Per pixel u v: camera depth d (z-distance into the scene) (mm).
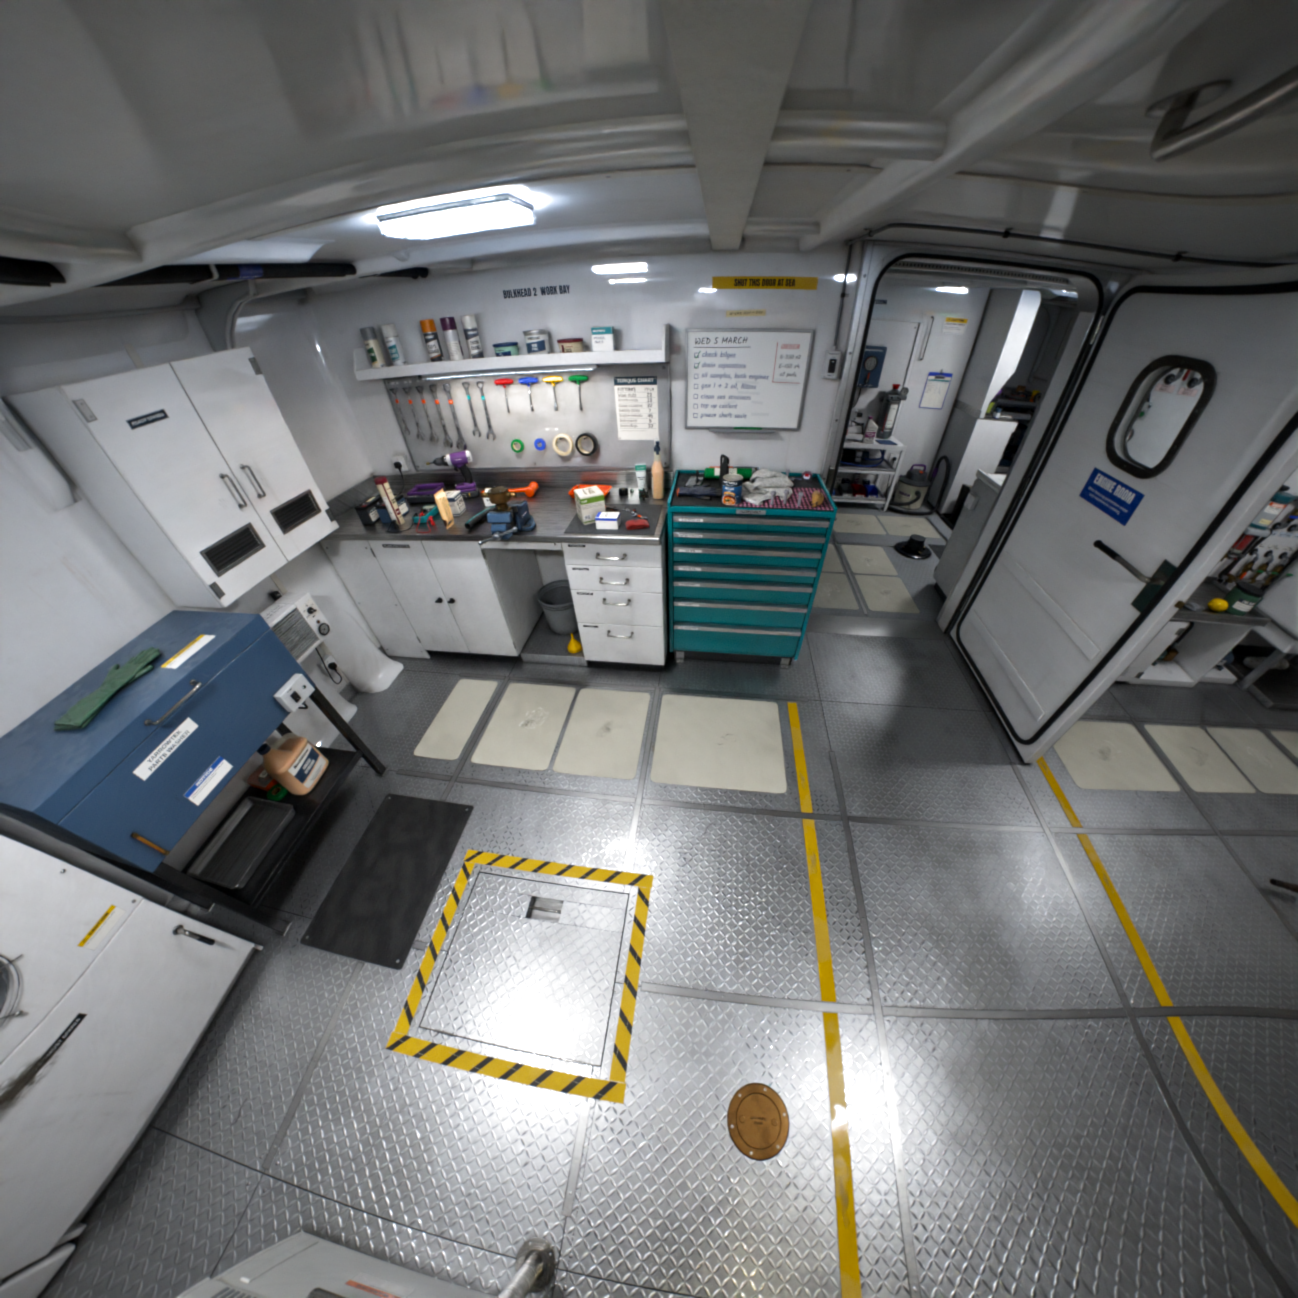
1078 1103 989
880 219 1042
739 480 1748
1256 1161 866
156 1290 788
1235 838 1505
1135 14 219
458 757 2028
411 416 2097
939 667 2397
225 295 1295
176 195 483
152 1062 976
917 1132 997
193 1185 902
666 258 1562
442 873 1605
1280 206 578
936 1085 1073
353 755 1778
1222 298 990
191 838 1500
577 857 1653
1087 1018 1141
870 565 3281
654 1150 1011
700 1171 974
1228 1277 763
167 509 1175
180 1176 912
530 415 2053
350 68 297
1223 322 994
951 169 478
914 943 1370
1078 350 1537
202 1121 1000
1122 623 1401
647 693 2315
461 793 1879
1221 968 1176
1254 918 1273
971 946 1345
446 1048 1187
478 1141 1022
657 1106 1086
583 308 1716
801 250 1465
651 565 1926
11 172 385
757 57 270
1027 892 1459
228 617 1308
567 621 2535
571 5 254
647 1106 1086
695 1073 1142
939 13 256
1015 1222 834
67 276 631
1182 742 1900
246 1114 1023
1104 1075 1026
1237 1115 923
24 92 290
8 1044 729
